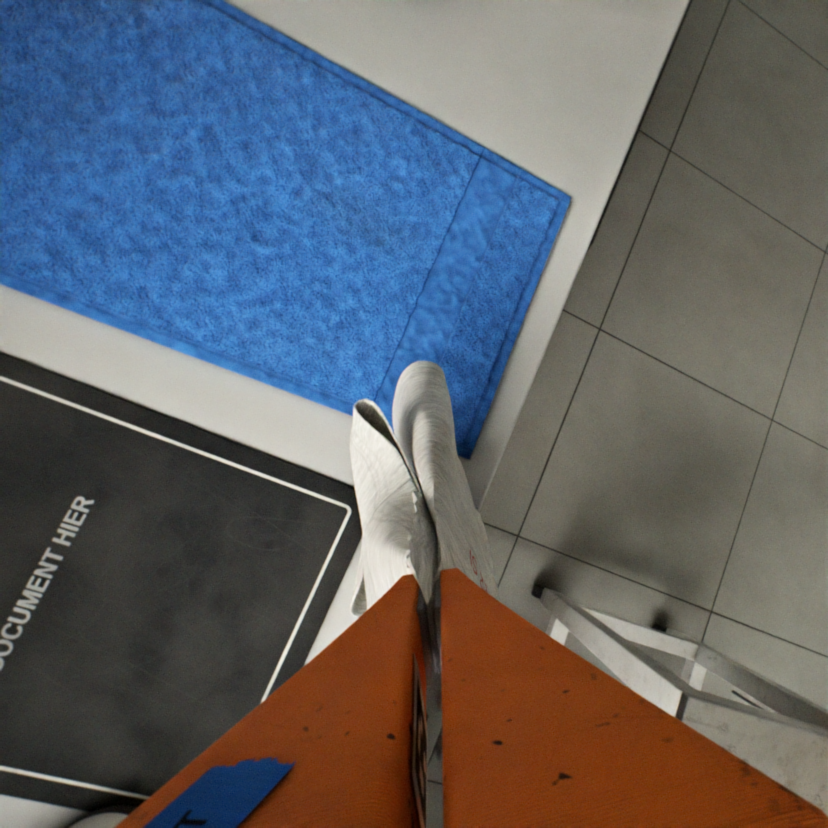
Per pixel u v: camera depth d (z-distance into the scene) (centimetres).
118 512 29.7
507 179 37.8
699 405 128.6
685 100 132.9
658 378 125.5
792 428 136.8
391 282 34.8
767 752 49.9
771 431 134.7
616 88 41.5
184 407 31.1
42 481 28.7
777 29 143.7
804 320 140.2
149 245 30.7
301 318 33.0
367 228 34.6
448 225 36.3
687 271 129.9
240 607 31.2
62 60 30.0
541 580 113.6
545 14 40.0
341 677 5.8
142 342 30.7
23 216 29.0
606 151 40.9
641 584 120.8
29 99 29.4
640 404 123.6
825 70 148.1
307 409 33.2
